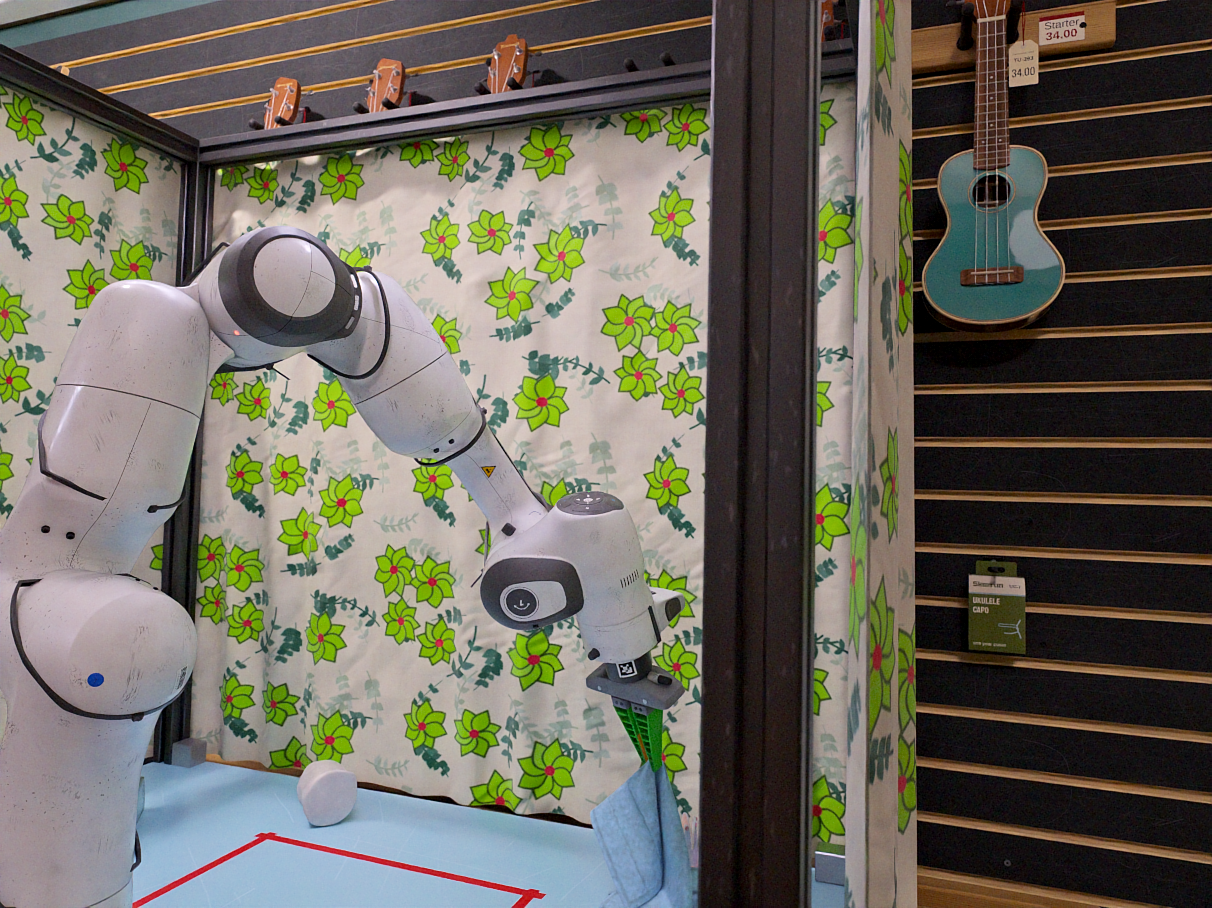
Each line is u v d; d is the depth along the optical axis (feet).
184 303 2.350
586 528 2.884
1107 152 3.852
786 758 1.074
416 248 4.500
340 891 3.274
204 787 4.333
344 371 2.702
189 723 4.769
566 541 2.909
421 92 5.164
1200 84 3.739
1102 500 3.827
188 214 4.846
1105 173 3.851
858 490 1.352
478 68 5.032
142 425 2.217
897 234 1.816
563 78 4.833
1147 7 3.827
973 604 3.766
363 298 2.644
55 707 1.942
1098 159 3.863
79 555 2.280
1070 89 3.919
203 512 4.918
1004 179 3.852
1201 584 3.641
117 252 4.576
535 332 4.212
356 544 4.556
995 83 3.726
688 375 3.930
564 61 4.836
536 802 4.097
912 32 4.191
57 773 2.018
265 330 2.331
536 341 4.210
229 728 4.751
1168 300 3.738
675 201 4.002
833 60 3.589
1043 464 3.876
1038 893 3.803
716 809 1.101
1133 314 3.783
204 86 5.781
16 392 4.078
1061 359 3.873
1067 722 3.829
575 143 4.202
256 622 4.807
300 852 3.607
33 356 4.152
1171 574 3.681
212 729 4.862
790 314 1.101
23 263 4.103
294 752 4.670
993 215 3.692
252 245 2.290
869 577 1.233
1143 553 3.761
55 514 2.179
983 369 3.985
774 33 1.129
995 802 3.872
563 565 2.905
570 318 4.172
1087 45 3.847
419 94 5.168
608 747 3.986
